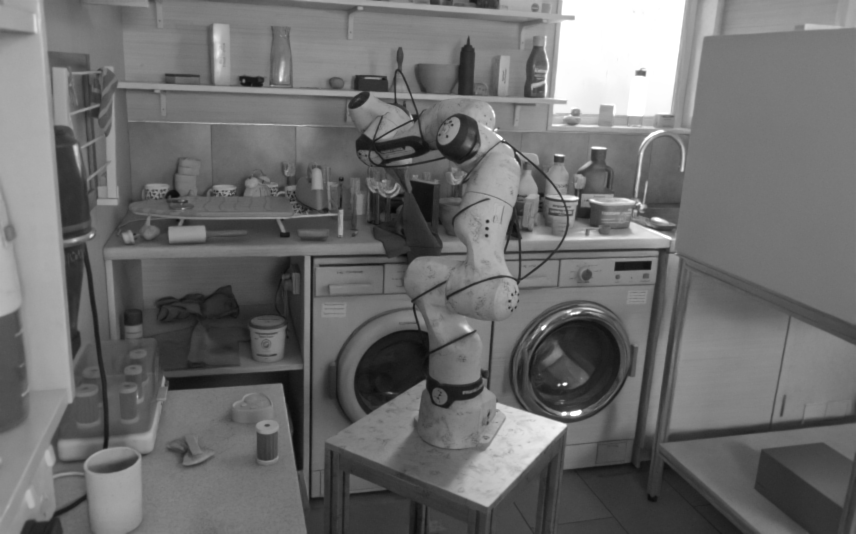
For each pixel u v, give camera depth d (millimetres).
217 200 2263
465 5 2518
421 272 1452
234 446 1157
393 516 2294
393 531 2219
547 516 1627
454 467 1404
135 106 2472
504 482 1360
